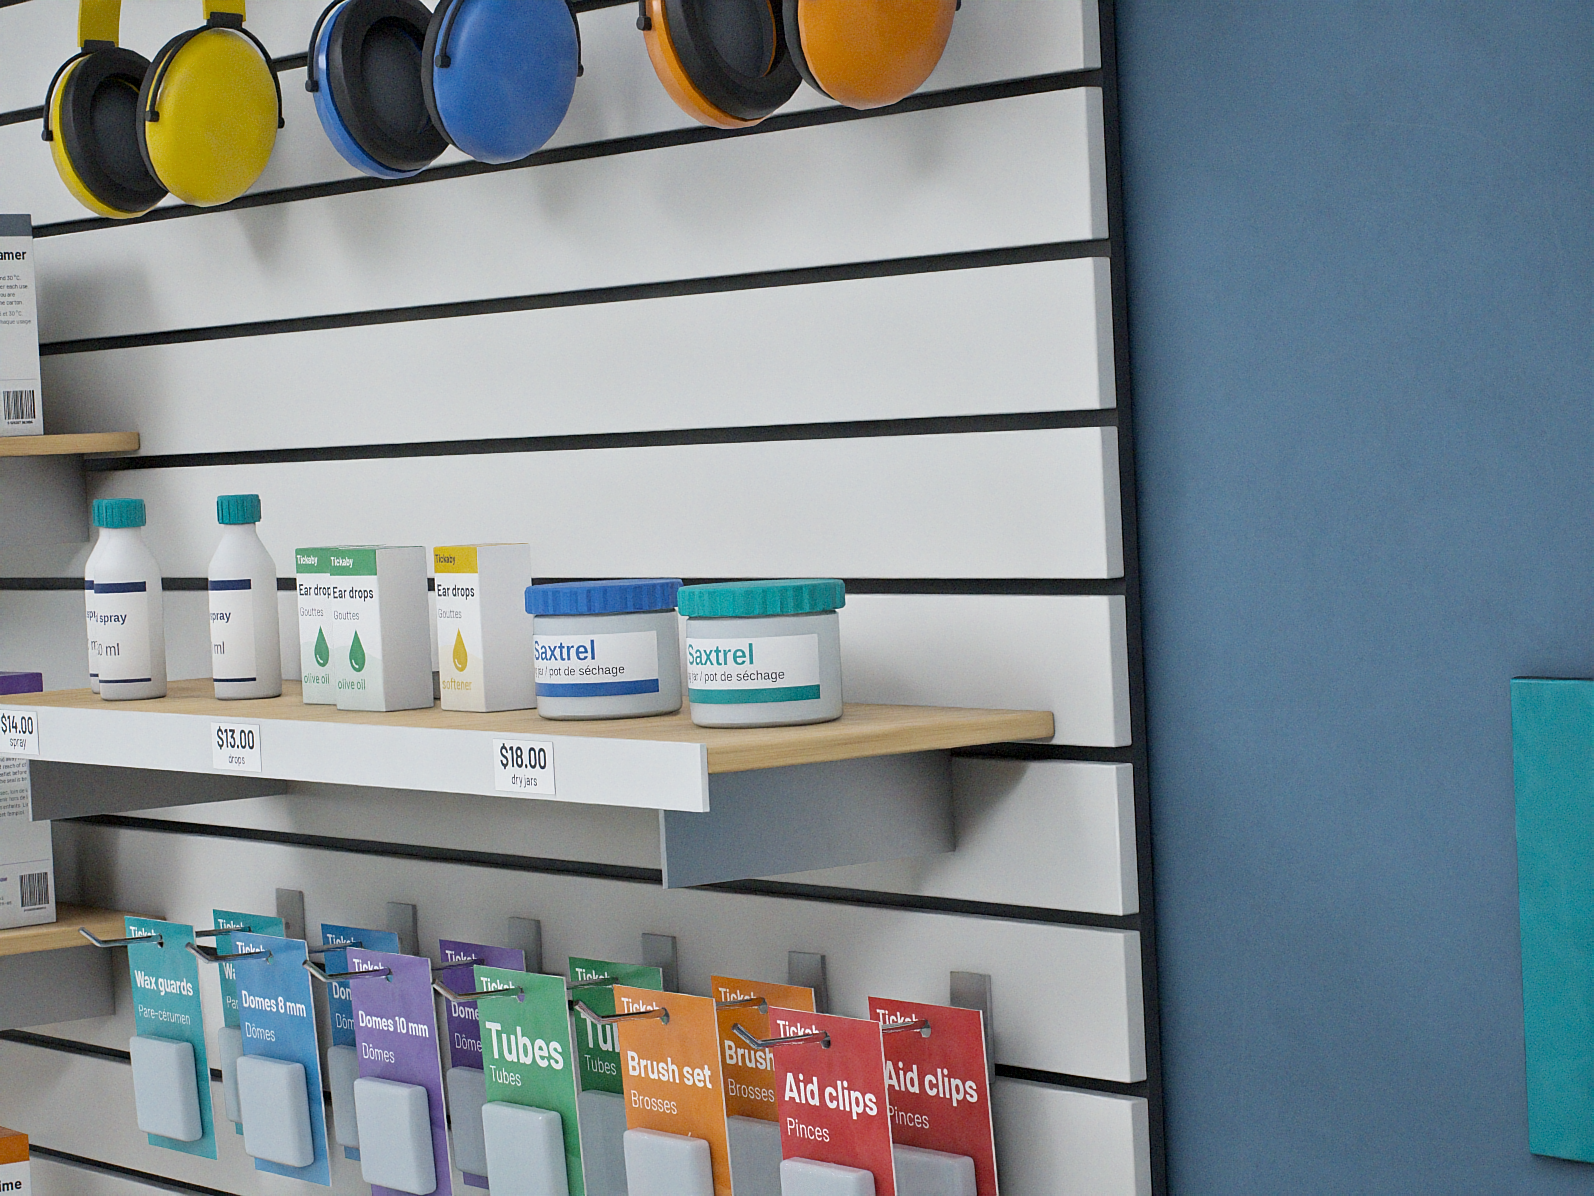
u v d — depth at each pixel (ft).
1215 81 5.973
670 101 6.922
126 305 8.513
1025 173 6.199
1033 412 6.226
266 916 8.000
